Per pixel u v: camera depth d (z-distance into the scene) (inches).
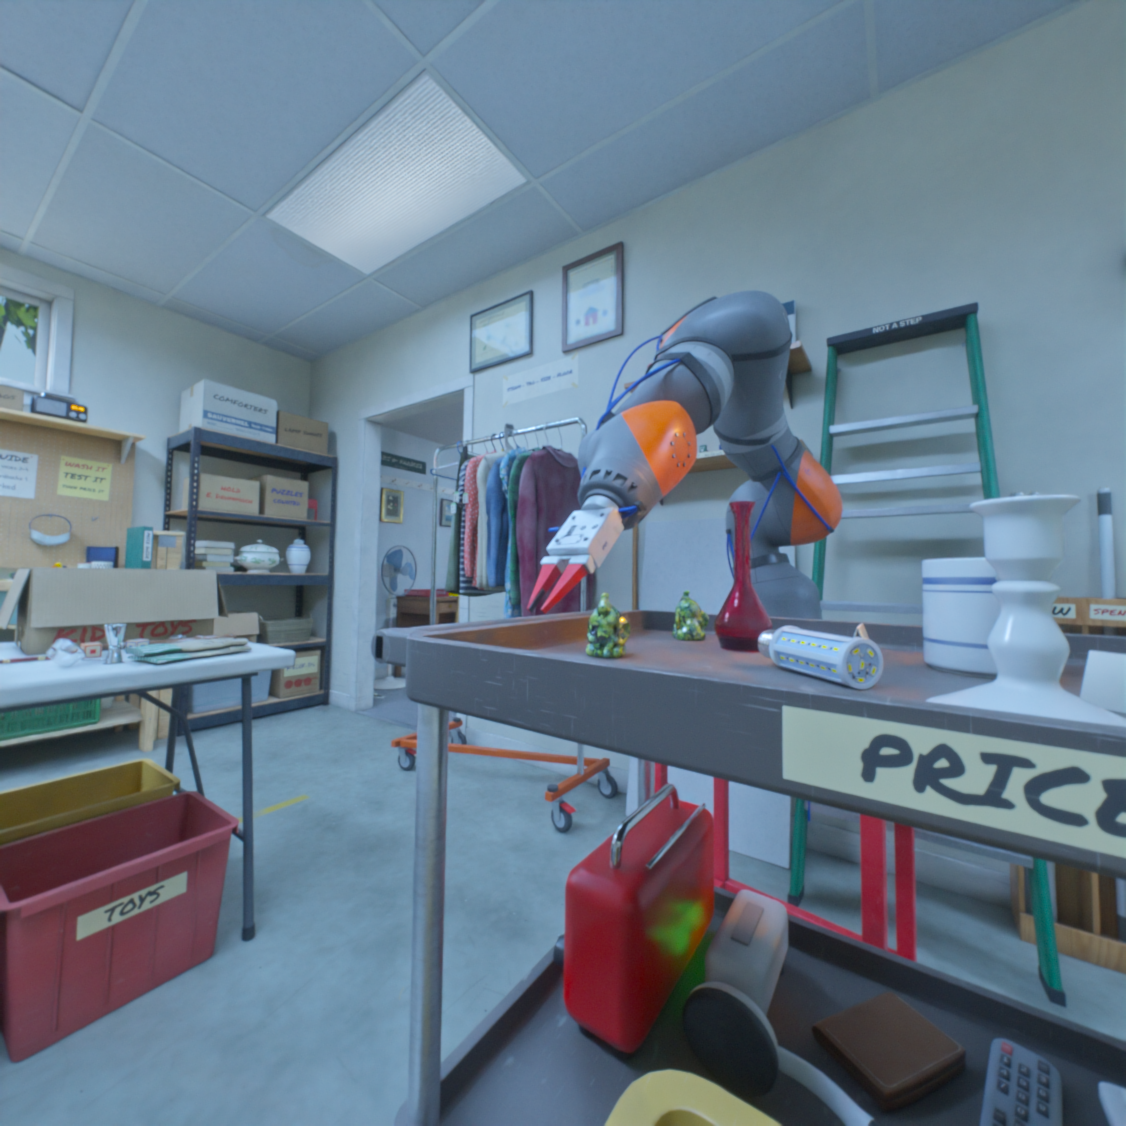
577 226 94.48
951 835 7.40
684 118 72.19
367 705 136.85
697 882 22.24
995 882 57.62
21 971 37.33
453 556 86.22
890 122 67.75
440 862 15.00
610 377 92.06
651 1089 8.23
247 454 141.09
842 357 69.82
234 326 135.40
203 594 58.51
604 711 10.87
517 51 63.25
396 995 44.08
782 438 38.80
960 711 7.38
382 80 67.29
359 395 140.54
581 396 95.69
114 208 91.80
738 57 63.64
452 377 117.78
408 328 128.69
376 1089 36.02
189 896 46.16
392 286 115.50
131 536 108.97
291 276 112.11
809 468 39.82
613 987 17.60
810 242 72.98
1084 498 55.17
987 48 61.87
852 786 8.09
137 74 66.94
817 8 58.07
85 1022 40.53
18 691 36.57
